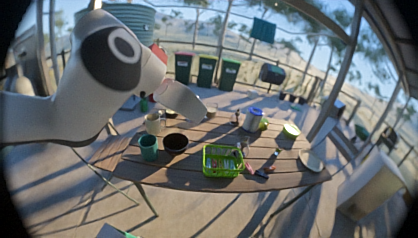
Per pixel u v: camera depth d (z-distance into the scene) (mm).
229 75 3267
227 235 812
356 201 750
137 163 486
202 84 3406
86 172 924
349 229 666
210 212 974
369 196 618
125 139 903
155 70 205
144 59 183
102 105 105
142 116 1949
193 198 1063
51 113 83
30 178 437
